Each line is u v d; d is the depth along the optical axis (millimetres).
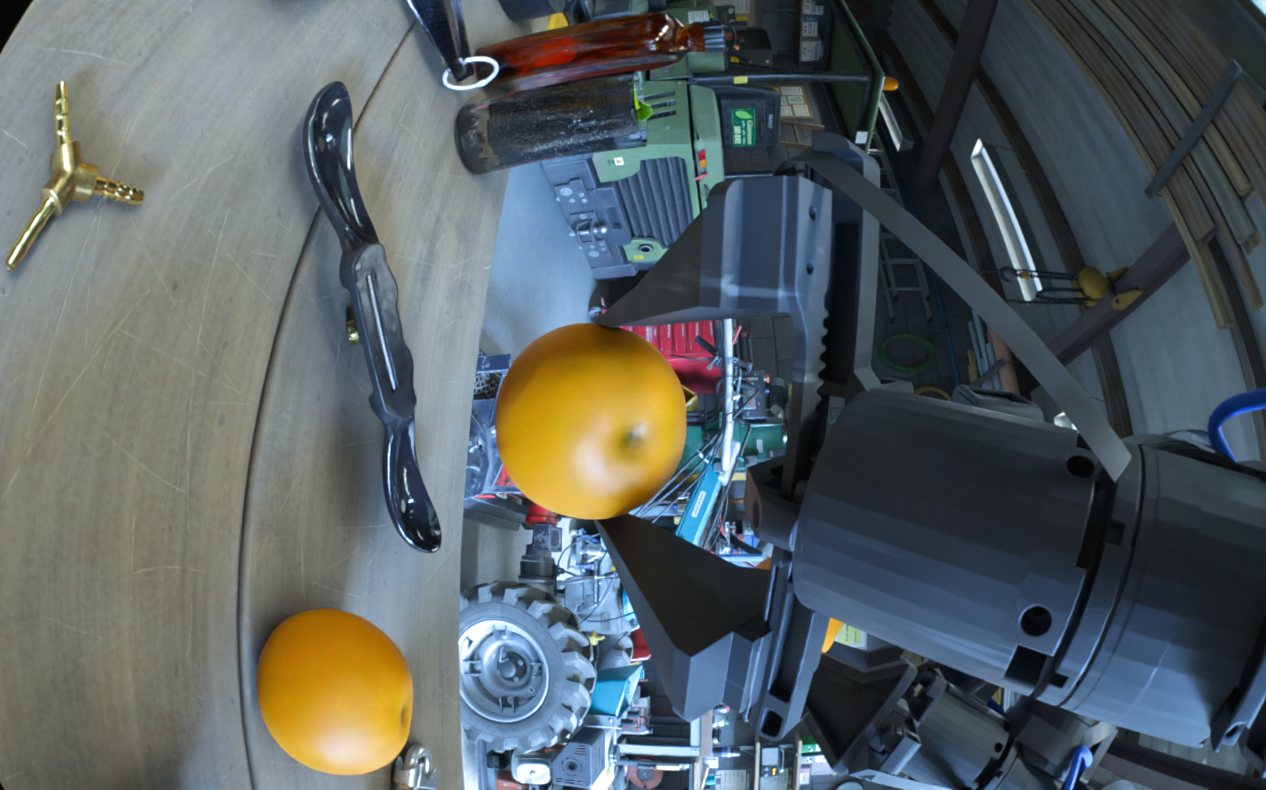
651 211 2727
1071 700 62
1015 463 77
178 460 131
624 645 1991
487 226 405
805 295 104
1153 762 1182
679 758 3343
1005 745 195
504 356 1623
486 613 1462
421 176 299
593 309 3744
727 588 159
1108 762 1439
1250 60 506
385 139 254
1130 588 54
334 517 220
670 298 123
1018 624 68
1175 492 54
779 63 5262
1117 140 1746
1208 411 1386
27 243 55
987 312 80
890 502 88
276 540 179
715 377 3825
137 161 97
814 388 113
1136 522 57
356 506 238
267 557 172
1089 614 58
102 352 96
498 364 1618
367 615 235
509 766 1564
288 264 190
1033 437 80
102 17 53
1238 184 645
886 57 4939
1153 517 55
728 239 104
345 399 235
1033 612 70
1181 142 841
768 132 2845
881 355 3941
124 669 88
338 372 229
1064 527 65
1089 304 1777
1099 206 2074
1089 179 2115
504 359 1619
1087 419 69
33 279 63
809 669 137
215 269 147
